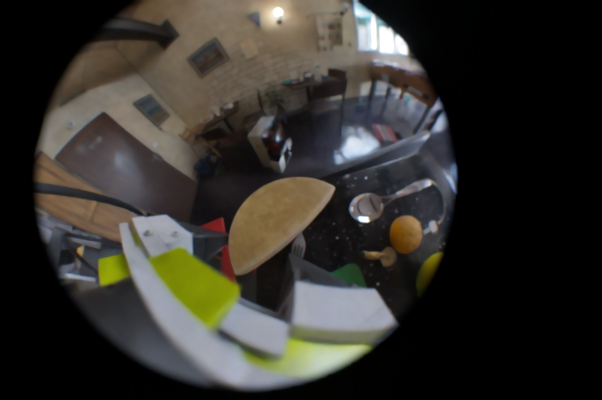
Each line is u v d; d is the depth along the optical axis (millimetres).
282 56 980
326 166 1068
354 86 1032
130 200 879
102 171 595
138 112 1056
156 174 1297
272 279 155
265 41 804
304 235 176
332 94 704
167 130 1616
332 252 133
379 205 112
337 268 113
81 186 215
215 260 259
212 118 1670
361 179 160
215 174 1977
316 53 805
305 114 1688
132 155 973
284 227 86
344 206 160
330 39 472
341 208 162
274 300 128
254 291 743
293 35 649
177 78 1225
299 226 81
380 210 107
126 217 465
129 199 870
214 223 344
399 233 59
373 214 115
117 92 653
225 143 1508
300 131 1547
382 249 79
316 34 532
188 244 57
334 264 119
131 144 959
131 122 966
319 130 1369
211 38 743
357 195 153
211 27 586
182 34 588
